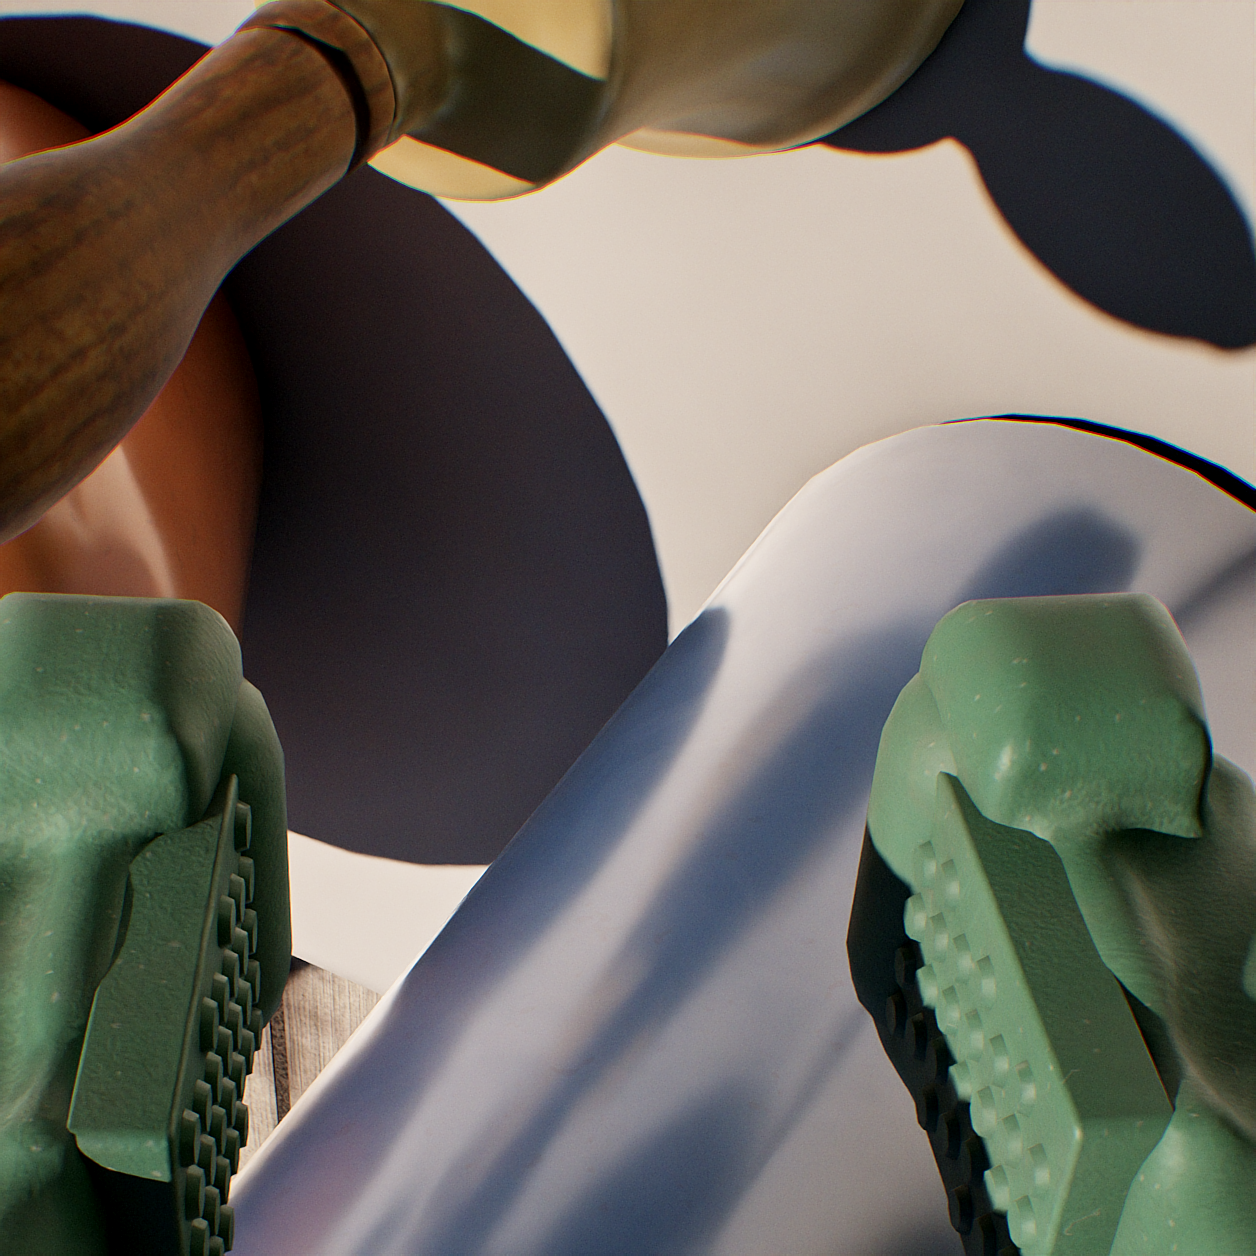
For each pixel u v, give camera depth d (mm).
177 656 143
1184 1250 128
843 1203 233
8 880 142
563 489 362
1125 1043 134
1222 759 154
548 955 255
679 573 362
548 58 246
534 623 384
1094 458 303
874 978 163
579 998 247
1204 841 148
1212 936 142
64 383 201
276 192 228
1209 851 147
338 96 232
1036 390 312
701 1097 236
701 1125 234
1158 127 280
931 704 151
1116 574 290
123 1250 132
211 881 140
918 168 299
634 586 368
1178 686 146
